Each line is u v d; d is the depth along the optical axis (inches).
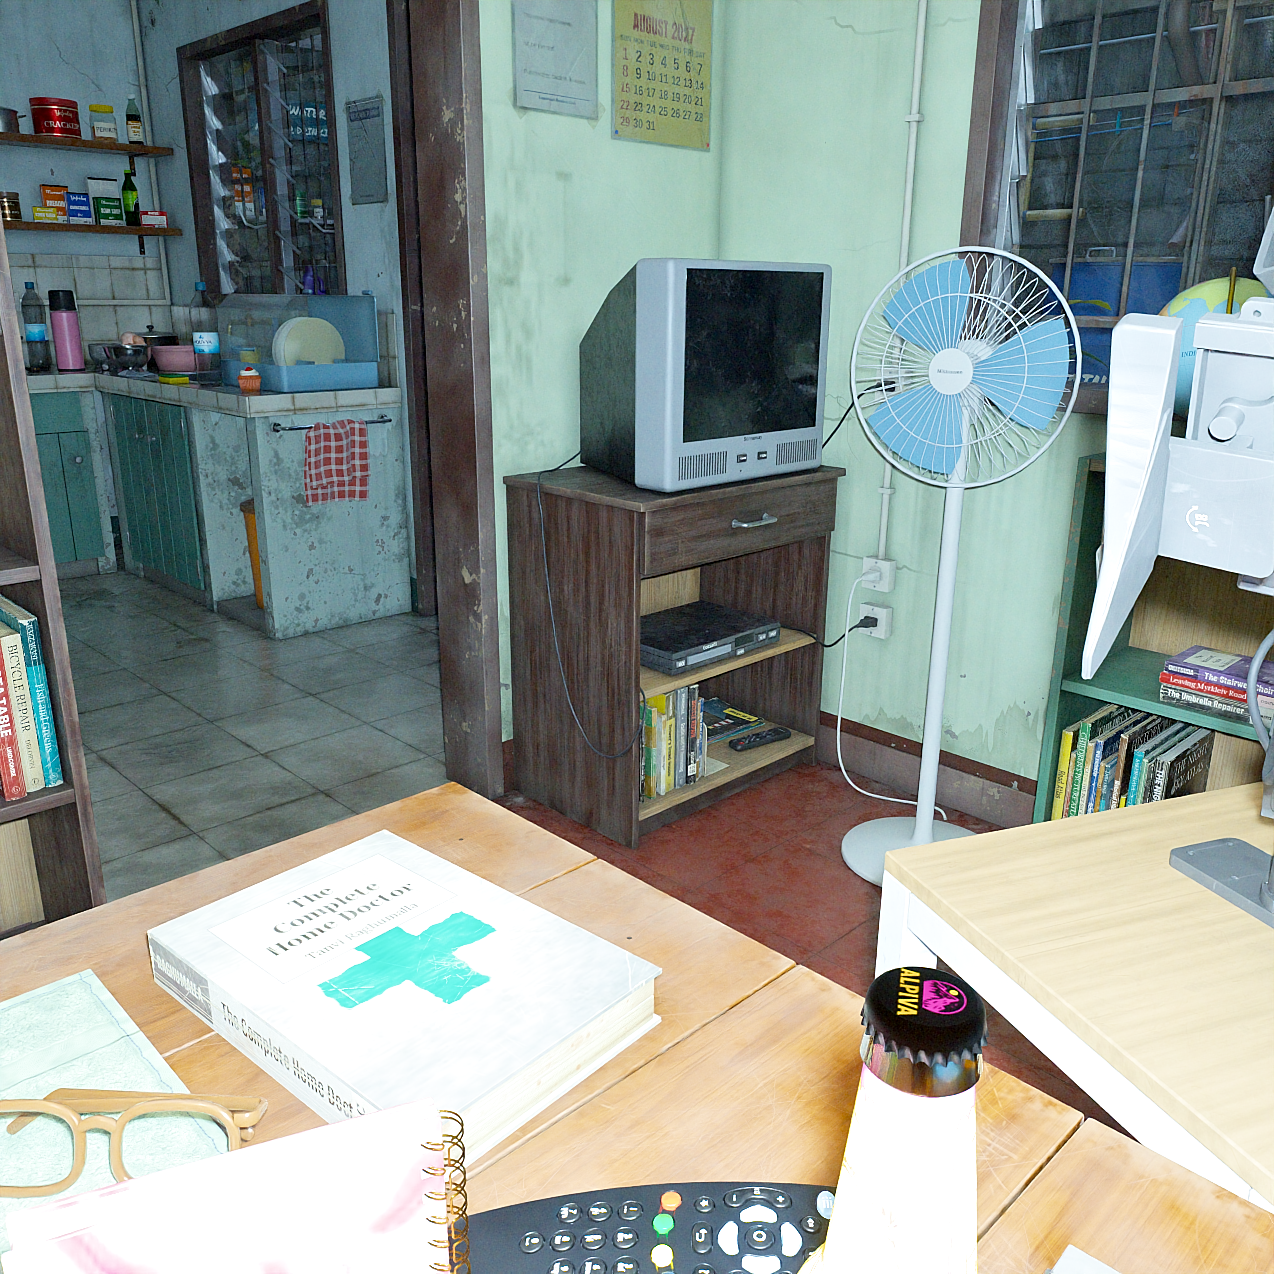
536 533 91.49
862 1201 9.90
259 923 24.60
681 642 93.71
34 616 60.13
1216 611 79.13
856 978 74.02
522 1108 20.60
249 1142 20.03
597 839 92.53
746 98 99.39
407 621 153.10
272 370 140.27
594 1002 21.97
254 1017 21.63
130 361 168.66
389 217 142.59
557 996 22.15
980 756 95.78
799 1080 21.73
